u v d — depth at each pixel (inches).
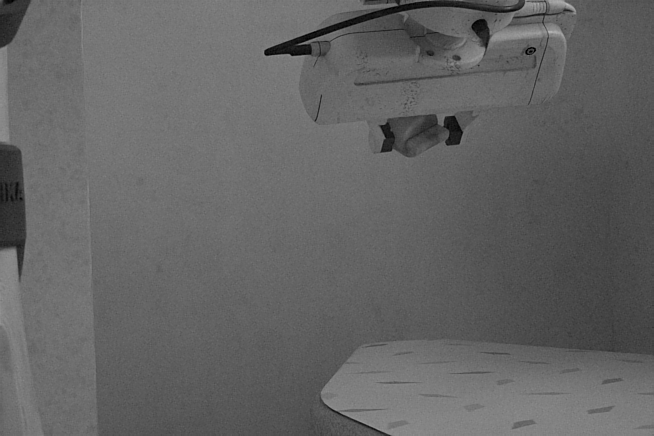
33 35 41.22
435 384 47.71
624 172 68.29
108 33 63.55
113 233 63.71
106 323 63.68
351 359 55.21
